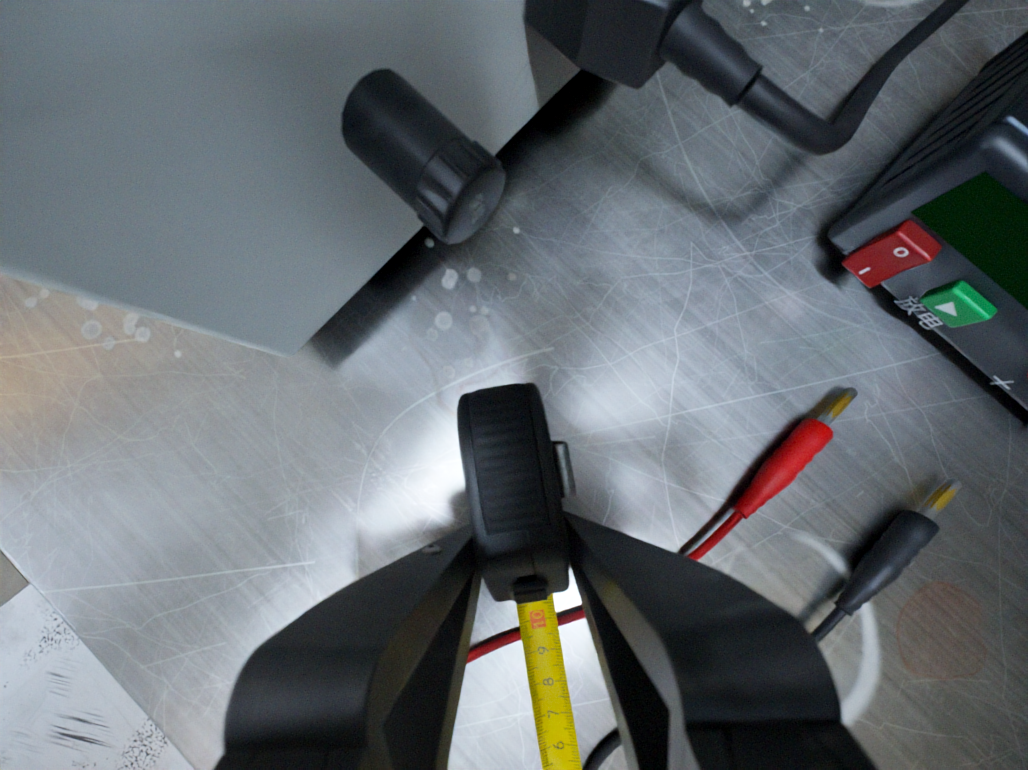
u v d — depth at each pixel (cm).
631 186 14.8
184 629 13.9
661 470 14.0
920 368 14.1
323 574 14.0
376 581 7.9
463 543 10.1
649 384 14.2
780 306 14.4
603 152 15.0
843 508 13.8
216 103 6.2
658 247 14.6
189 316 8.7
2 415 14.6
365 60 7.5
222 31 5.6
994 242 10.3
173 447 14.4
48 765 18.7
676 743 5.1
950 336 13.1
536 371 14.4
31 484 14.4
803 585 13.6
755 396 14.1
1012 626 13.4
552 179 14.9
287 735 5.0
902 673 13.3
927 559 13.6
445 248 14.8
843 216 13.7
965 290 11.5
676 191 14.8
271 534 14.1
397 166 7.8
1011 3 15.1
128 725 18.8
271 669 5.4
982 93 11.8
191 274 8.0
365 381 14.5
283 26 6.1
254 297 9.8
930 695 13.3
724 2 15.3
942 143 11.2
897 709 13.2
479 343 14.5
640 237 14.7
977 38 15.0
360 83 7.7
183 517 14.2
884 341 14.2
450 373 14.4
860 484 13.8
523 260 14.7
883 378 14.1
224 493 14.3
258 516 14.2
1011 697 13.2
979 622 13.4
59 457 14.5
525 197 14.9
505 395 9.8
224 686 13.7
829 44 15.1
